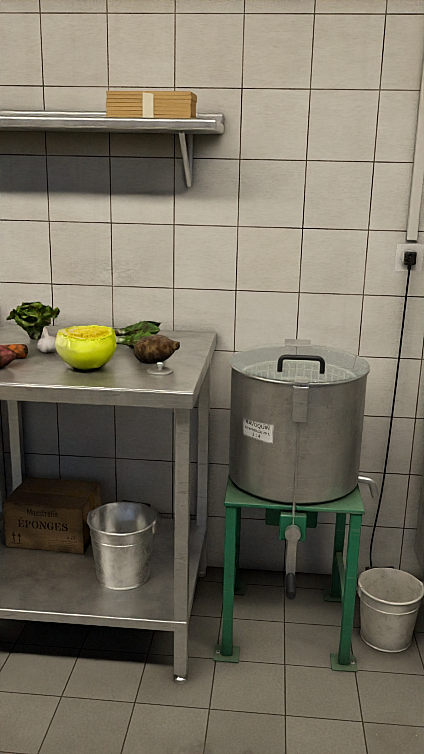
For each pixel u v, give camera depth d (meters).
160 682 1.980
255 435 1.919
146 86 2.125
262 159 2.152
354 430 1.936
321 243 2.205
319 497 1.927
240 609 2.314
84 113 2.143
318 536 2.484
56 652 2.093
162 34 2.081
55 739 1.777
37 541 2.247
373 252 2.198
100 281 2.303
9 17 2.107
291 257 2.226
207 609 2.310
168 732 1.807
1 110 2.165
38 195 2.244
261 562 2.532
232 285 2.267
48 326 2.343
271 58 2.072
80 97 2.151
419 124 2.070
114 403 1.726
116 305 2.320
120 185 2.212
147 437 2.439
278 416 1.868
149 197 2.214
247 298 2.274
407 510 2.426
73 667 2.032
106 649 2.110
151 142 2.168
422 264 2.195
